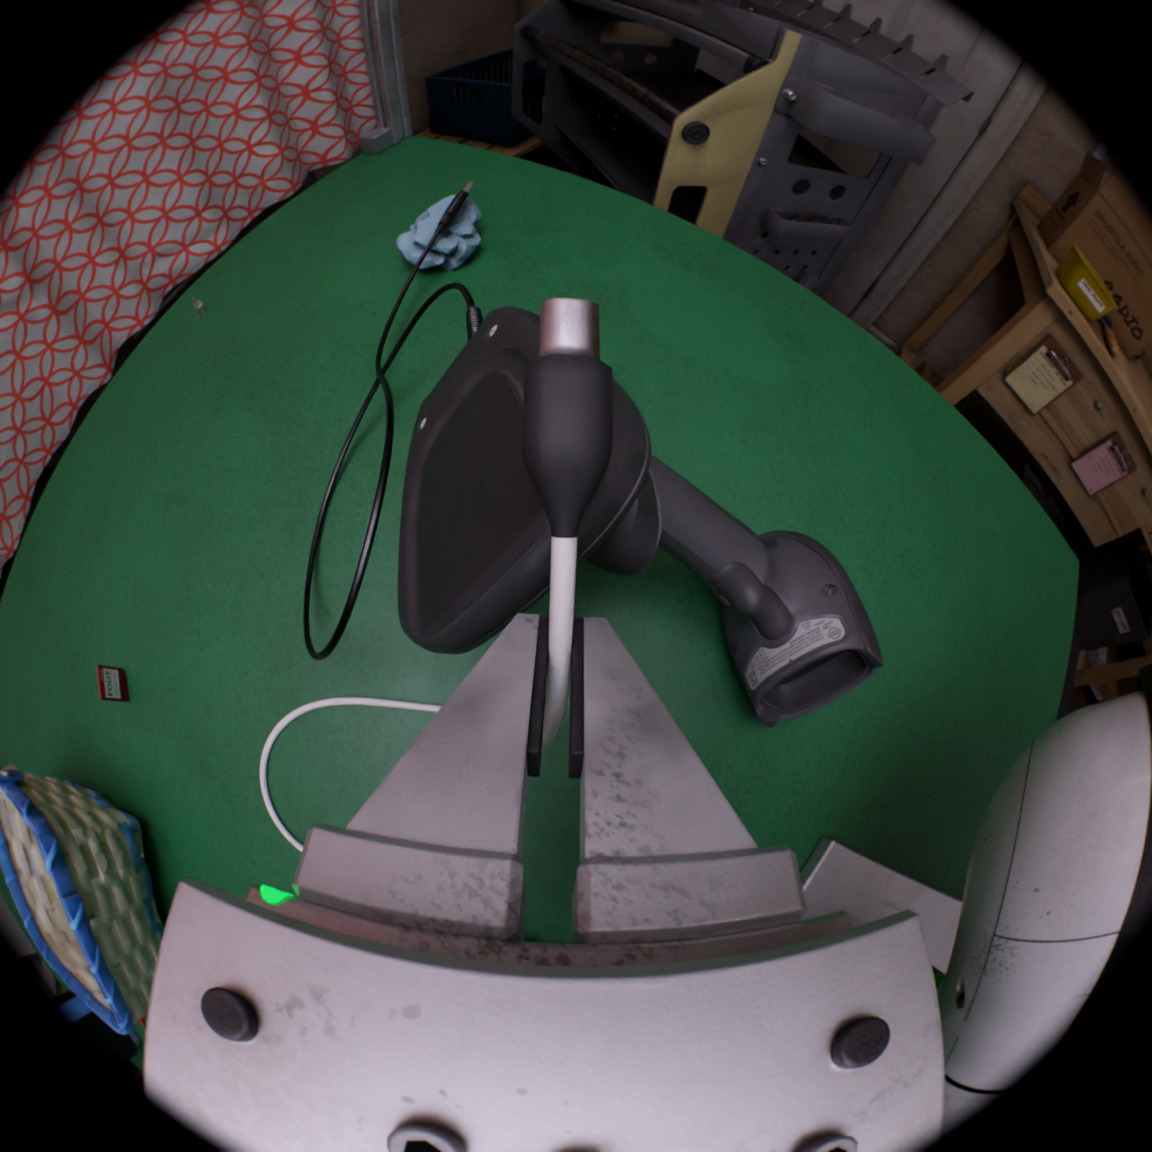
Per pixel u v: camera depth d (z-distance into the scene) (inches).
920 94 10.51
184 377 11.50
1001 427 45.27
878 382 13.21
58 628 9.09
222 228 12.23
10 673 8.19
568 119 31.44
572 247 13.48
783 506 11.70
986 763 10.35
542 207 14.00
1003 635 11.43
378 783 9.41
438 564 4.68
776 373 12.78
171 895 7.70
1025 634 11.53
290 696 9.68
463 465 4.82
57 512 9.97
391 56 10.38
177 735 9.05
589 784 2.53
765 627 8.49
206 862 8.26
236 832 8.64
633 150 33.49
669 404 12.15
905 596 11.41
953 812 9.93
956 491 12.50
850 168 32.92
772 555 8.75
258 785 9.05
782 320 13.41
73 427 13.00
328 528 10.70
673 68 26.41
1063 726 3.51
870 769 10.19
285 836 8.67
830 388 12.87
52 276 6.21
